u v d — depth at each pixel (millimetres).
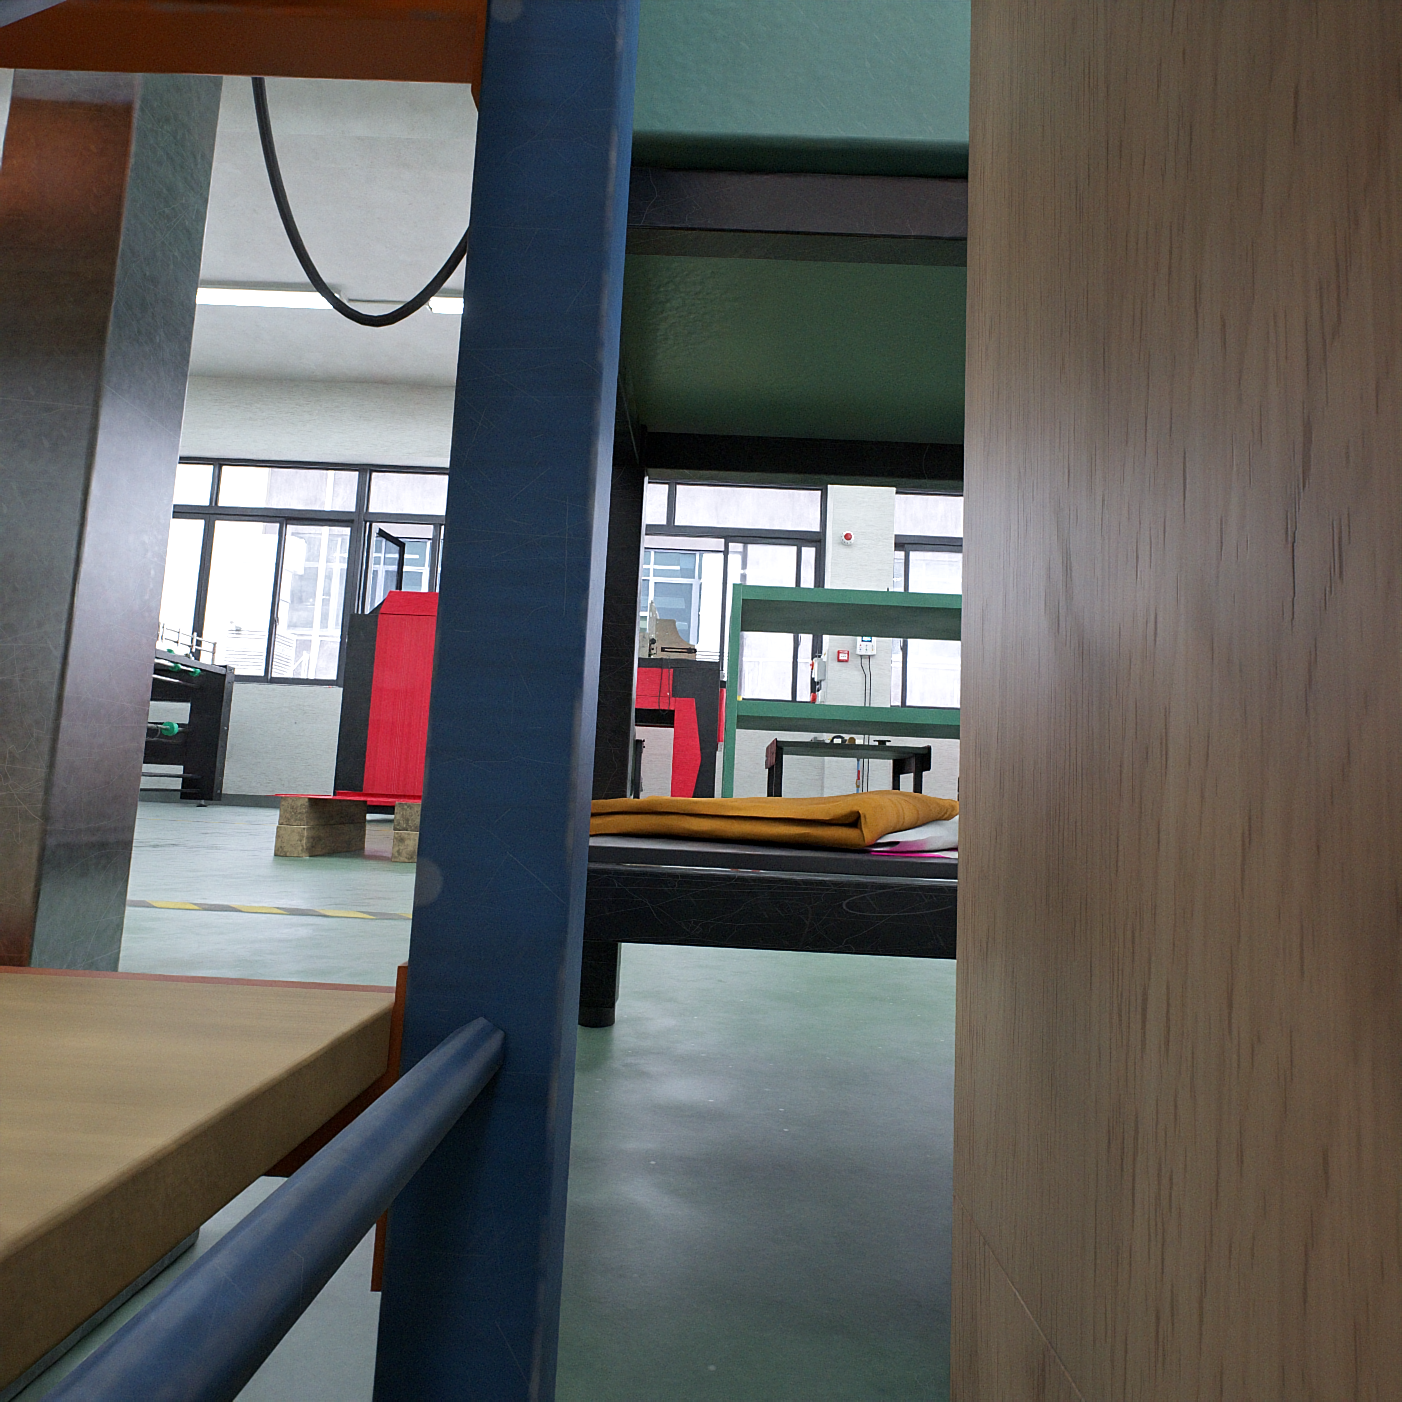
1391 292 119
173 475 433
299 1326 354
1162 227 184
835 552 7183
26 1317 130
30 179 392
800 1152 557
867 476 895
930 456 896
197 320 6669
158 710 7275
